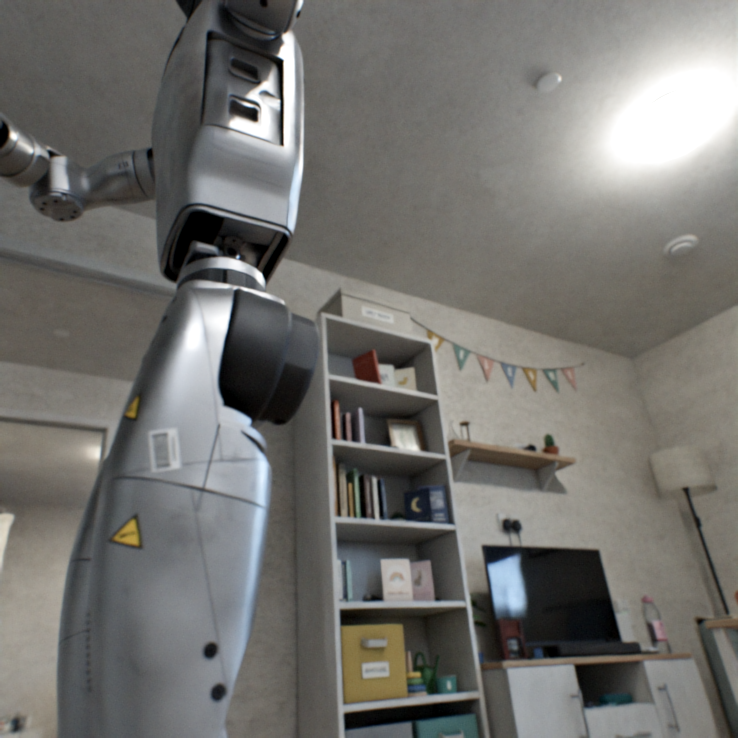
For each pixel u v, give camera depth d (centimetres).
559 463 343.0
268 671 228.9
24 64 215.1
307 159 259.4
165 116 65.5
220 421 40.3
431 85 232.7
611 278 358.3
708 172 287.9
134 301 340.7
